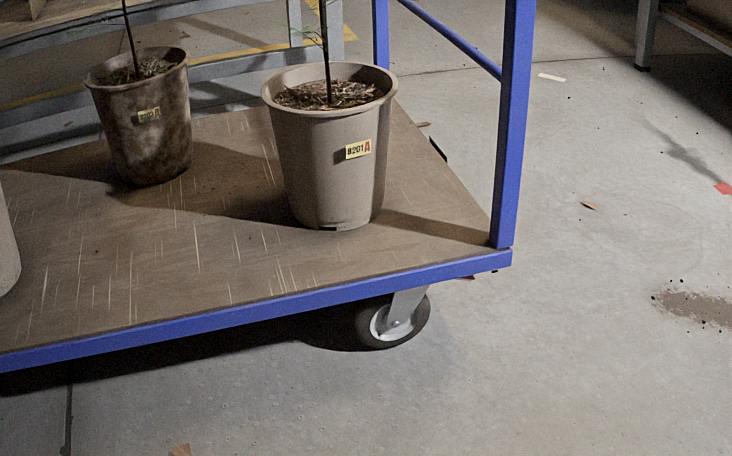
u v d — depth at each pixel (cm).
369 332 98.1
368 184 90.4
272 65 144.4
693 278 113.7
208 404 93.6
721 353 98.1
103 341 78.7
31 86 206.5
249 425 90.6
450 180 104.5
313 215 92.4
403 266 87.4
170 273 87.3
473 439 88.0
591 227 127.1
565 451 85.4
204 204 100.8
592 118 167.1
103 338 78.5
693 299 109.1
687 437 85.3
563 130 161.0
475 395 94.4
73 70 214.7
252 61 142.3
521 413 91.3
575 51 209.9
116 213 99.8
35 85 206.8
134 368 99.2
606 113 169.9
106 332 78.7
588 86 184.9
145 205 101.3
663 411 89.6
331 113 79.7
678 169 145.9
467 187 139.4
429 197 100.6
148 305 82.1
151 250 91.6
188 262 89.1
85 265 89.1
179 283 85.5
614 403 91.6
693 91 186.0
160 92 96.0
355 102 86.8
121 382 96.8
